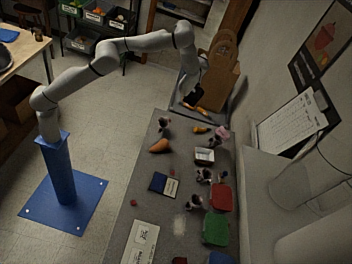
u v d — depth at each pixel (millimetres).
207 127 1483
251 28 1866
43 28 2989
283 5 1335
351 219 353
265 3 1690
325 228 396
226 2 6711
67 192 1632
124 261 851
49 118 1083
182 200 1091
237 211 1134
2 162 1664
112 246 879
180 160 1246
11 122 1904
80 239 1655
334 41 781
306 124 759
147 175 1128
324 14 887
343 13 776
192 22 4865
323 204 631
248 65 1660
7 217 1615
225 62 1565
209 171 1150
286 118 860
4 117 1887
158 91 3046
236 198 1183
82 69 860
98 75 879
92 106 2546
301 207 618
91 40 3136
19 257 1484
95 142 2245
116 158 2191
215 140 1295
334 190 608
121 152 2252
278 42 1254
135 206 1008
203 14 4932
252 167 667
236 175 1289
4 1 2990
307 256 419
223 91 1538
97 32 3078
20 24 2714
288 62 1074
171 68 3508
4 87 1926
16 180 1800
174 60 3690
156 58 3580
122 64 3227
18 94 2111
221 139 1345
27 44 1601
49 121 1097
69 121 2324
